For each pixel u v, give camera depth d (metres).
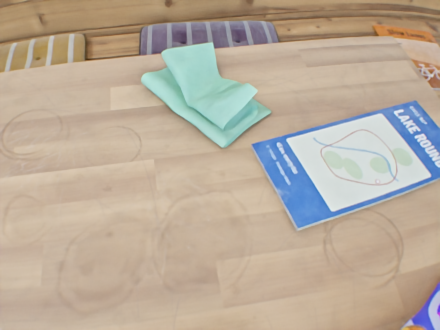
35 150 0.411
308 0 1.062
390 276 0.323
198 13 1.043
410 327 0.258
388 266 0.329
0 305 0.303
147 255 0.336
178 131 0.429
